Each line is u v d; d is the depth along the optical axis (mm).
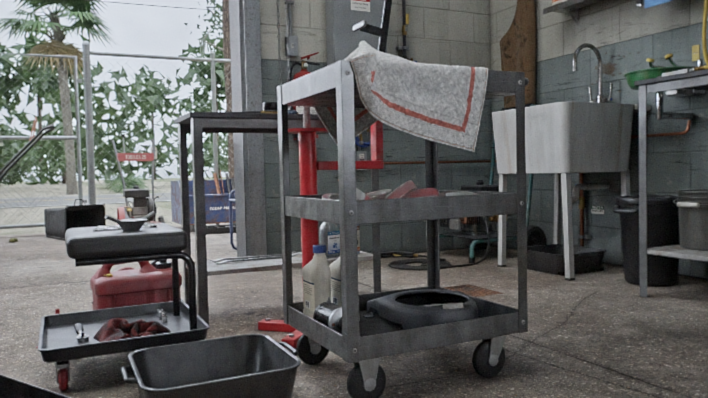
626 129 3060
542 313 2288
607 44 3363
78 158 6039
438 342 1476
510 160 3247
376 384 1440
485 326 1538
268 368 1598
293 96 1624
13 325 2297
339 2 3613
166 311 2025
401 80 1407
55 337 1739
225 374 1632
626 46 3252
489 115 4266
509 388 1519
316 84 1479
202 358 1612
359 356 1379
